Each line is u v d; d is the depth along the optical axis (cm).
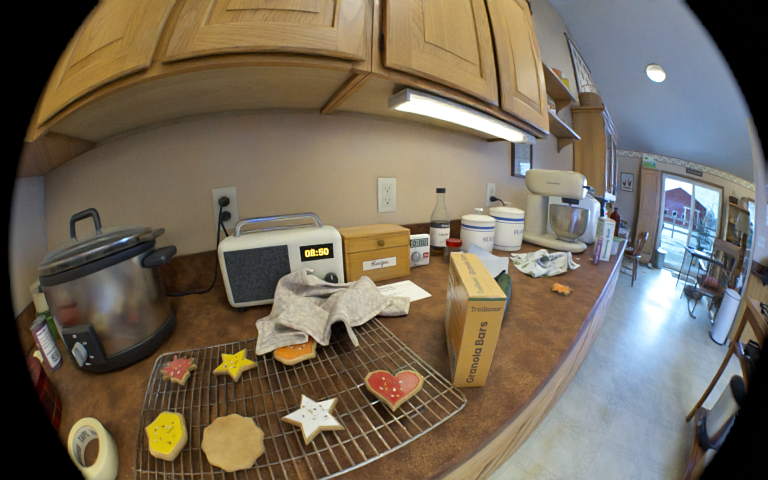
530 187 96.8
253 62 24.7
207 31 16.7
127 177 32.9
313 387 25.9
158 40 12.3
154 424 10.9
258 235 42.0
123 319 18.6
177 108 32.2
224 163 49.2
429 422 19.6
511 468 65.7
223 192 50.6
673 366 73.7
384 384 24.2
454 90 45.1
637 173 305.6
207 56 19.9
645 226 286.9
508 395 23.5
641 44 84.8
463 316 24.1
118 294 18.2
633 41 91.8
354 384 27.0
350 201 71.3
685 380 53.2
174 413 13.9
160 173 39.2
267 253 40.8
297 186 61.7
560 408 92.2
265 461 14.4
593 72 198.1
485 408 22.2
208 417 16.0
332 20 26.9
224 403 20.2
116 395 11.8
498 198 110.8
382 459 16.7
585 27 129.9
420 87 42.2
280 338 31.0
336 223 70.6
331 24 27.3
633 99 185.6
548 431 80.0
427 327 40.0
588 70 191.5
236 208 53.5
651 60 92.6
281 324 33.8
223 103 39.3
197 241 49.5
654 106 159.0
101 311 14.8
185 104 32.1
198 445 13.0
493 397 23.6
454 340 28.0
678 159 199.2
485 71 46.2
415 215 85.5
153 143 35.6
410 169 79.9
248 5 18.2
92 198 25.6
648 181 263.6
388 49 33.2
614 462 42.1
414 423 19.6
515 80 53.9
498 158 104.7
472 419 20.9
